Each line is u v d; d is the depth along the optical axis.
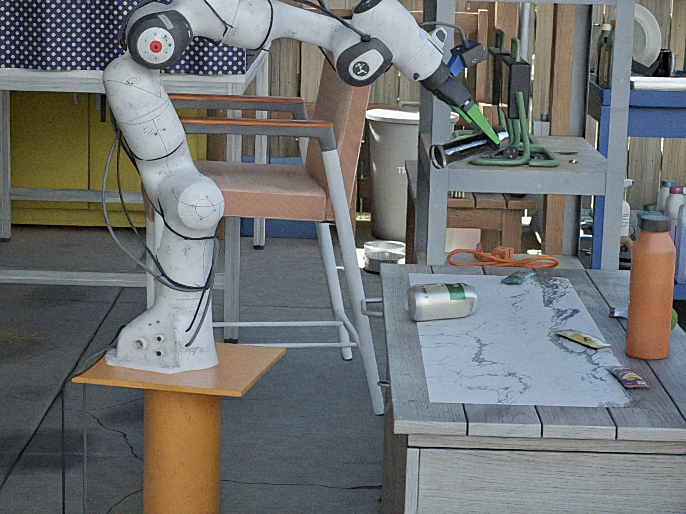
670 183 5.628
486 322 3.001
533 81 7.288
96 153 6.801
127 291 5.854
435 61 3.166
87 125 6.778
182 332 3.227
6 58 4.982
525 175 3.497
